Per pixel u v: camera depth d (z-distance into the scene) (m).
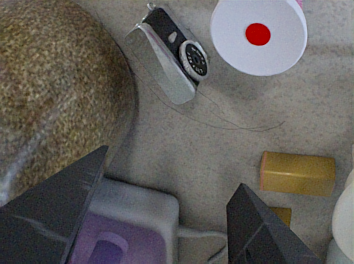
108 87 0.191
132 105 0.223
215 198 0.288
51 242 0.057
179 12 0.189
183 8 0.187
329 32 0.170
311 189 0.222
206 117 0.234
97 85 0.183
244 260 0.091
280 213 0.268
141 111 0.247
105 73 0.190
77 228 0.074
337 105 0.197
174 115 0.241
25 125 0.142
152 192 0.290
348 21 0.162
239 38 0.124
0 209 0.058
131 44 0.169
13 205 0.061
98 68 0.185
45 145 0.149
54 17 0.174
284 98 0.206
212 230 0.305
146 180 0.298
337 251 0.260
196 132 0.245
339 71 0.182
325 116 0.205
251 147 0.240
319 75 0.188
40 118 0.149
